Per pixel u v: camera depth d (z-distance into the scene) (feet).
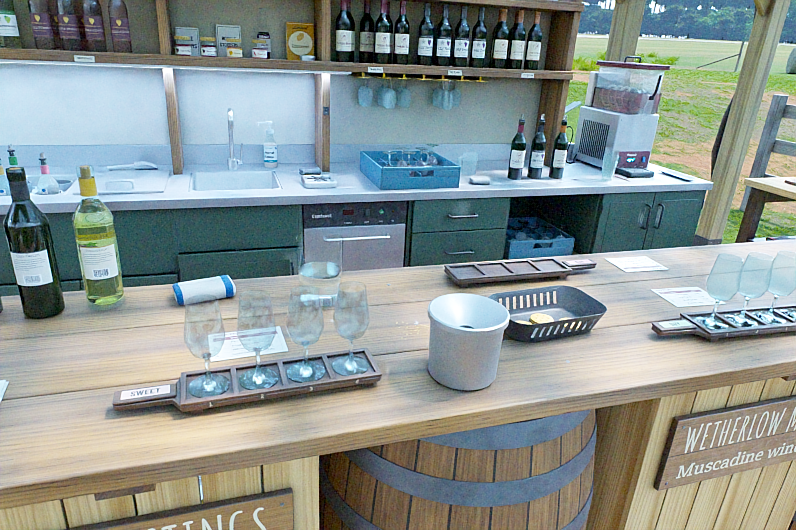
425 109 10.172
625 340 3.815
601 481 4.626
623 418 4.308
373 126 10.003
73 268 7.445
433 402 3.049
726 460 4.310
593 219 9.769
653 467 4.155
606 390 3.253
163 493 2.951
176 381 2.989
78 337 3.490
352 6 9.140
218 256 7.912
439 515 3.385
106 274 3.728
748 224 11.387
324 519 4.073
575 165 10.945
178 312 3.867
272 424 2.809
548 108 10.512
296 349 3.491
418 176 8.614
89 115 8.603
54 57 7.532
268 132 9.139
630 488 4.246
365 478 3.577
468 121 10.512
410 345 3.608
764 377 3.656
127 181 7.571
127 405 2.784
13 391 2.953
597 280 4.792
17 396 2.919
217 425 2.781
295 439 2.720
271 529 3.196
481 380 3.138
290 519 3.210
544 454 3.379
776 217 19.374
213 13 8.583
